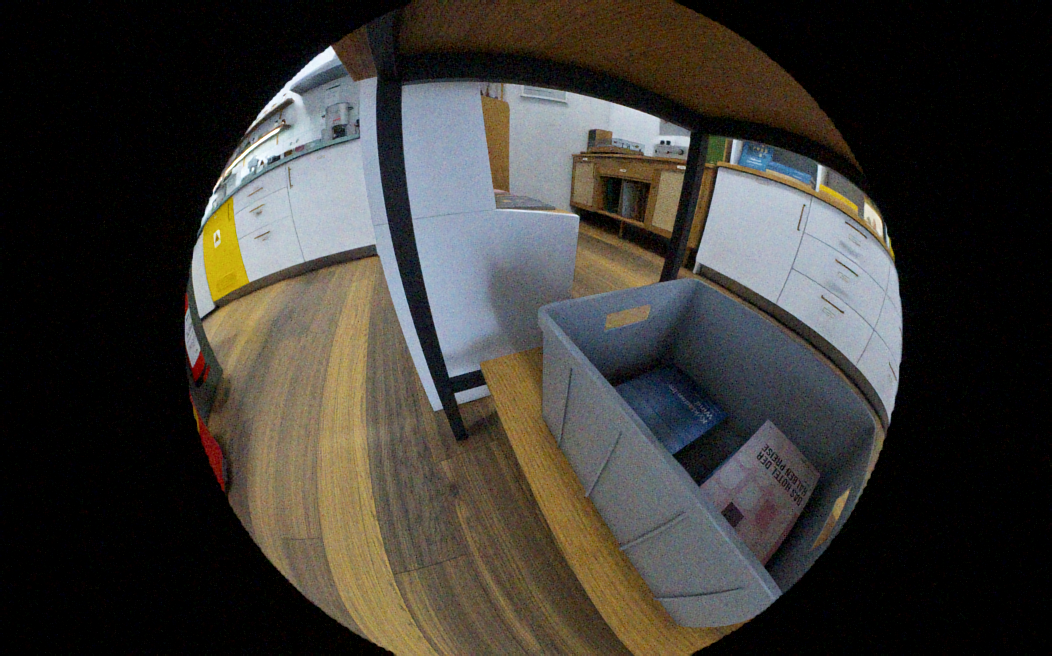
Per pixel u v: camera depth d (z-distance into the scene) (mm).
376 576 285
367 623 169
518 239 478
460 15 95
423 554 351
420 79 187
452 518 422
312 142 1261
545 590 318
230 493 210
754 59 73
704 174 1245
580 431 263
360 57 115
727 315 342
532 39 164
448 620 245
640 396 358
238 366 649
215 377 513
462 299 498
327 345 827
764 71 85
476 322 544
